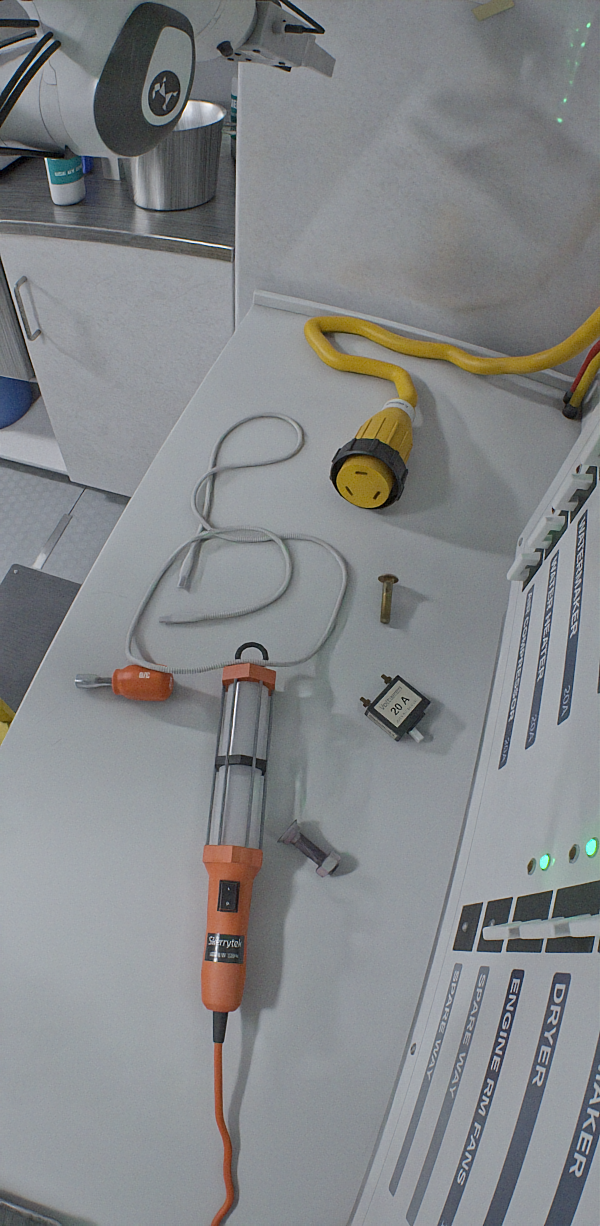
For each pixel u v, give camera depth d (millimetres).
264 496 749
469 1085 236
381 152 697
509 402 868
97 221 970
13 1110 430
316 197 781
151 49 286
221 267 989
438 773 610
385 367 844
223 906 491
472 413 849
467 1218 175
